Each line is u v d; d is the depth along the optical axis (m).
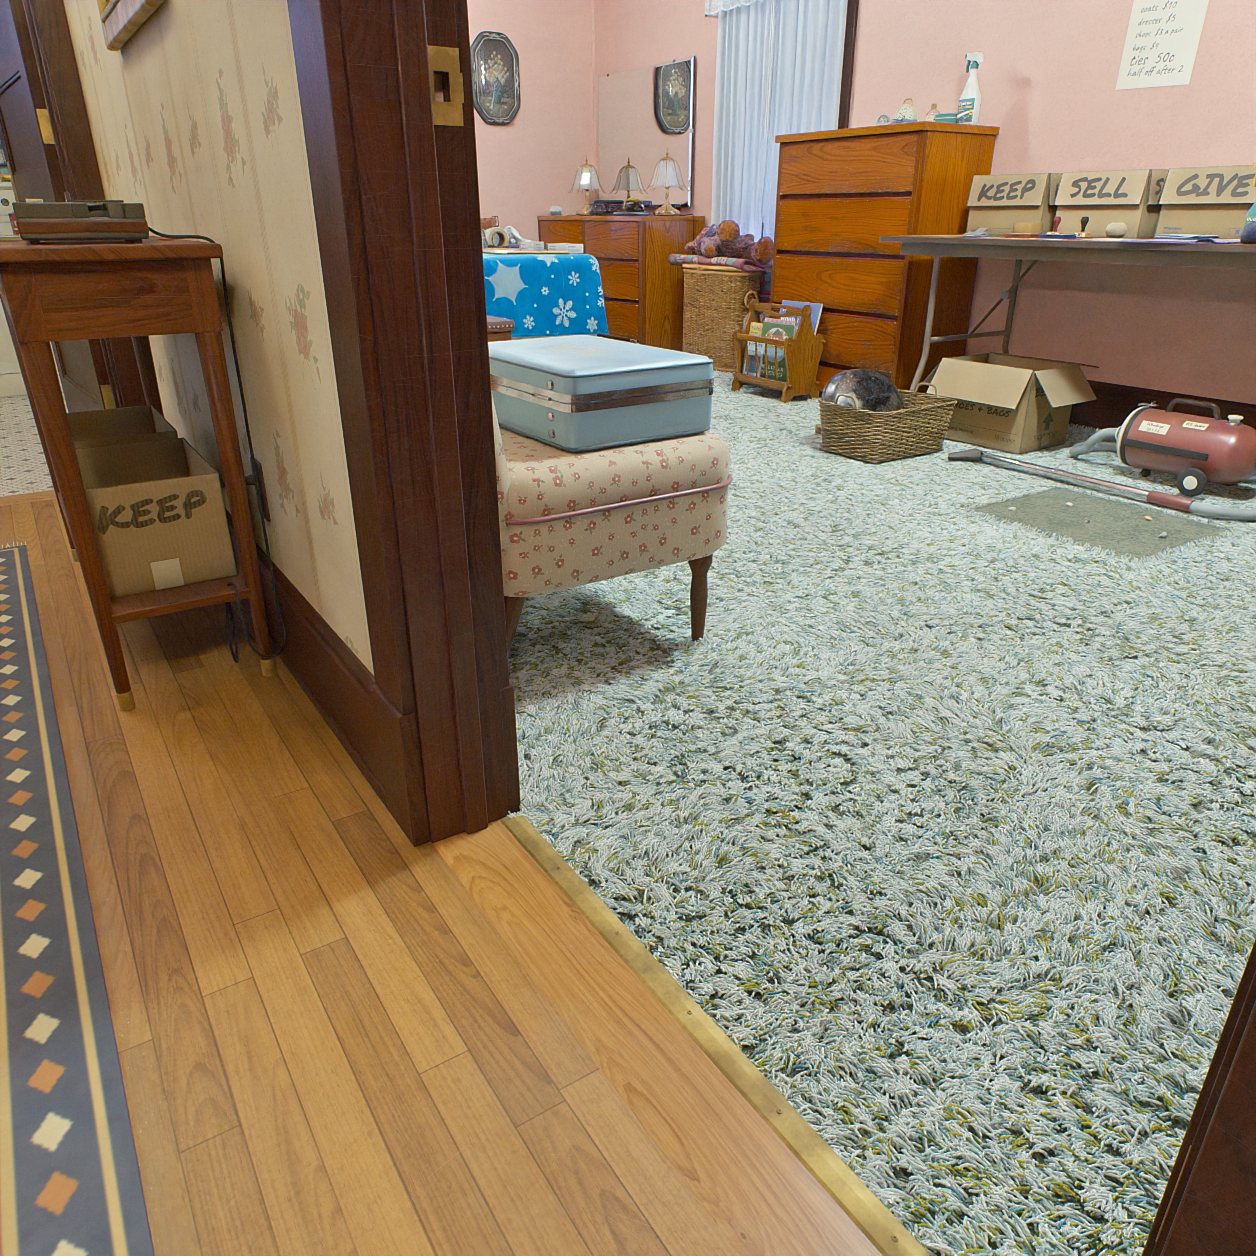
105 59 2.149
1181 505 2.779
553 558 1.609
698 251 5.316
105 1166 0.866
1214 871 1.265
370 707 1.367
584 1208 0.834
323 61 0.925
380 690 1.294
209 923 1.169
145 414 2.298
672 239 5.510
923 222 3.861
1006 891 1.229
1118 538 2.559
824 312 4.350
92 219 1.414
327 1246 0.803
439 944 1.135
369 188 0.974
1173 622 2.057
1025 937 1.159
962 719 1.658
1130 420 3.082
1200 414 3.497
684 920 1.191
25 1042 0.996
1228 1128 0.364
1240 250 2.587
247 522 1.669
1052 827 1.361
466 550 1.173
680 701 1.707
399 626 1.179
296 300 1.270
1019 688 1.775
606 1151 0.885
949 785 1.459
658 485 1.680
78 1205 0.832
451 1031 1.014
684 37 5.411
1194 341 3.473
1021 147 3.863
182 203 1.777
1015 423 3.432
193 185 1.657
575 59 6.125
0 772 1.478
